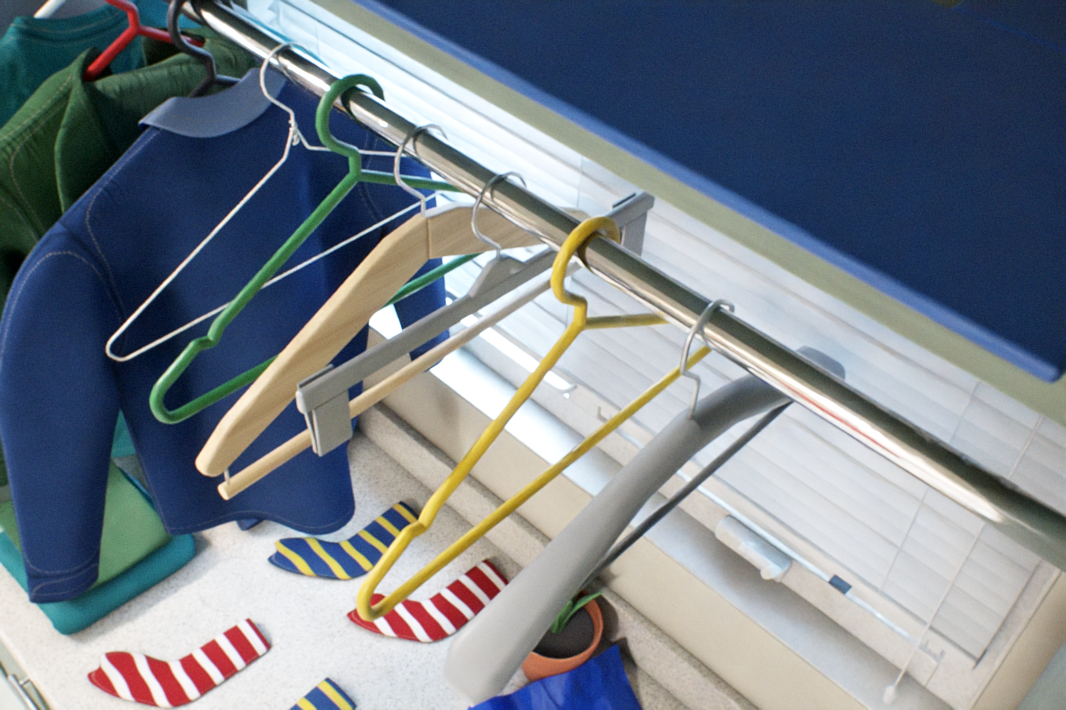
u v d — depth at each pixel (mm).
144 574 1517
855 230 195
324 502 1242
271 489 1237
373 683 1463
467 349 1602
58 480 1007
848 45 249
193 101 924
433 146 741
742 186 203
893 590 1132
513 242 903
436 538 1647
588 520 660
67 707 1410
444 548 1634
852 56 245
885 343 978
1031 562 985
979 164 214
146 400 1054
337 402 704
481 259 1383
